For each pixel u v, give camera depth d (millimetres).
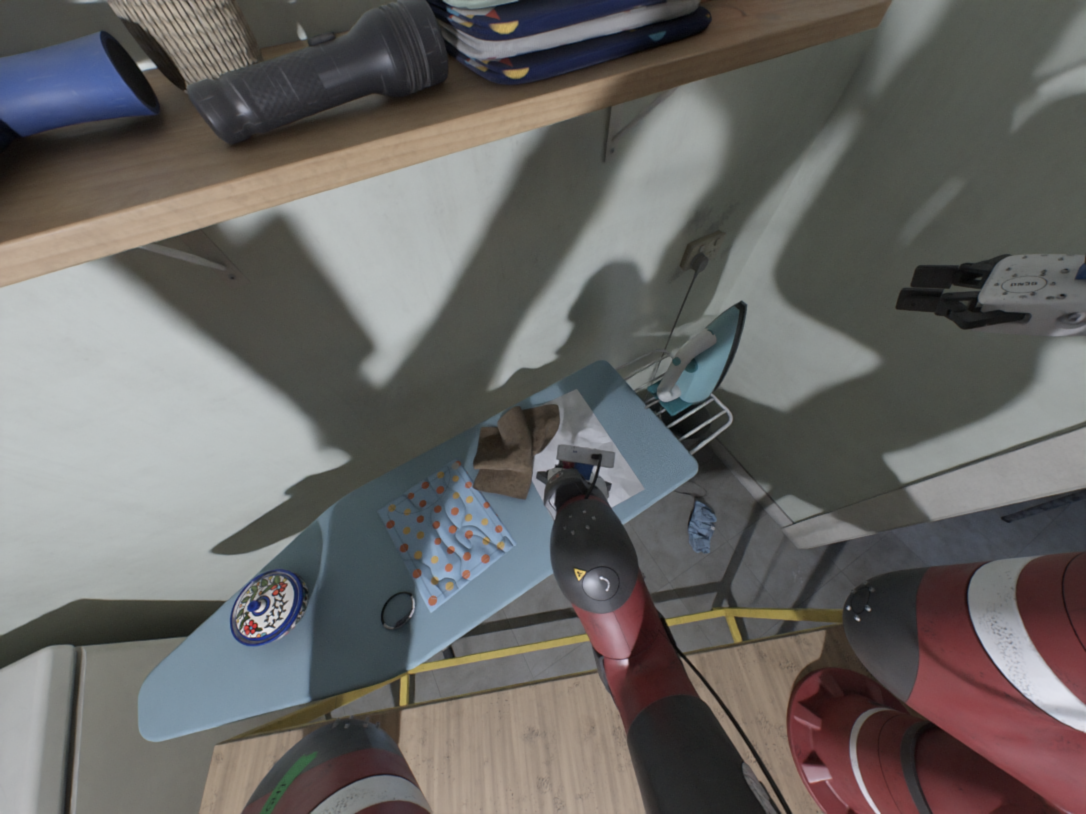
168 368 497
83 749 649
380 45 229
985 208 659
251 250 440
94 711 687
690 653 603
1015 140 598
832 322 988
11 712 620
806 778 512
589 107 282
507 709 566
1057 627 209
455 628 634
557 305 822
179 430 579
